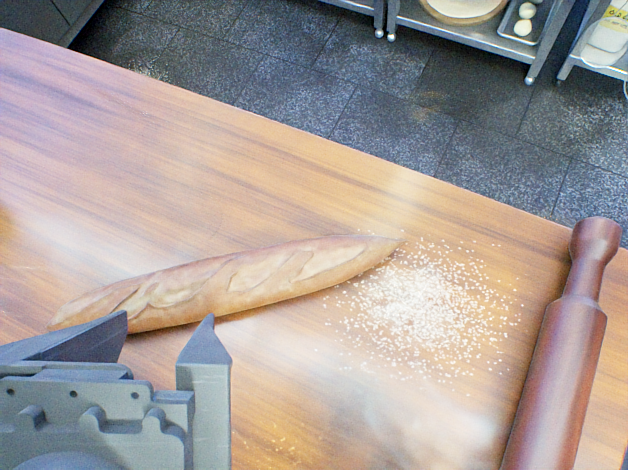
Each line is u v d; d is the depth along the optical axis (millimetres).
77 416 129
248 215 386
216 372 149
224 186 396
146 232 388
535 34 1310
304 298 360
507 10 1317
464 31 1335
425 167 1325
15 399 126
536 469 271
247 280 334
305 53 1484
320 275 336
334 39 1494
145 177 405
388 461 320
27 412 122
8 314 374
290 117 1411
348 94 1422
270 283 333
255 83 1462
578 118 1340
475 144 1337
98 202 401
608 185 1268
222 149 408
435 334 344
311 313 356
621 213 1241
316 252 337
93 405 129
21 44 467
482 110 1371
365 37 1487
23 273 385
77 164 415
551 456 271
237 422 335
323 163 396
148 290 332
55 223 397
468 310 348
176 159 408
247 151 405
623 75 1241
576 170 1289
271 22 1536
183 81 1486
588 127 1328
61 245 390
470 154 1328
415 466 318
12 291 380
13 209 405
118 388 128
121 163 411
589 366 287
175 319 339
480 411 326
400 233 371
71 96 440
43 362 139
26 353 146
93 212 398
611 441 313
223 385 151
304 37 1506
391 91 1414
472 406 327
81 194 404
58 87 444
